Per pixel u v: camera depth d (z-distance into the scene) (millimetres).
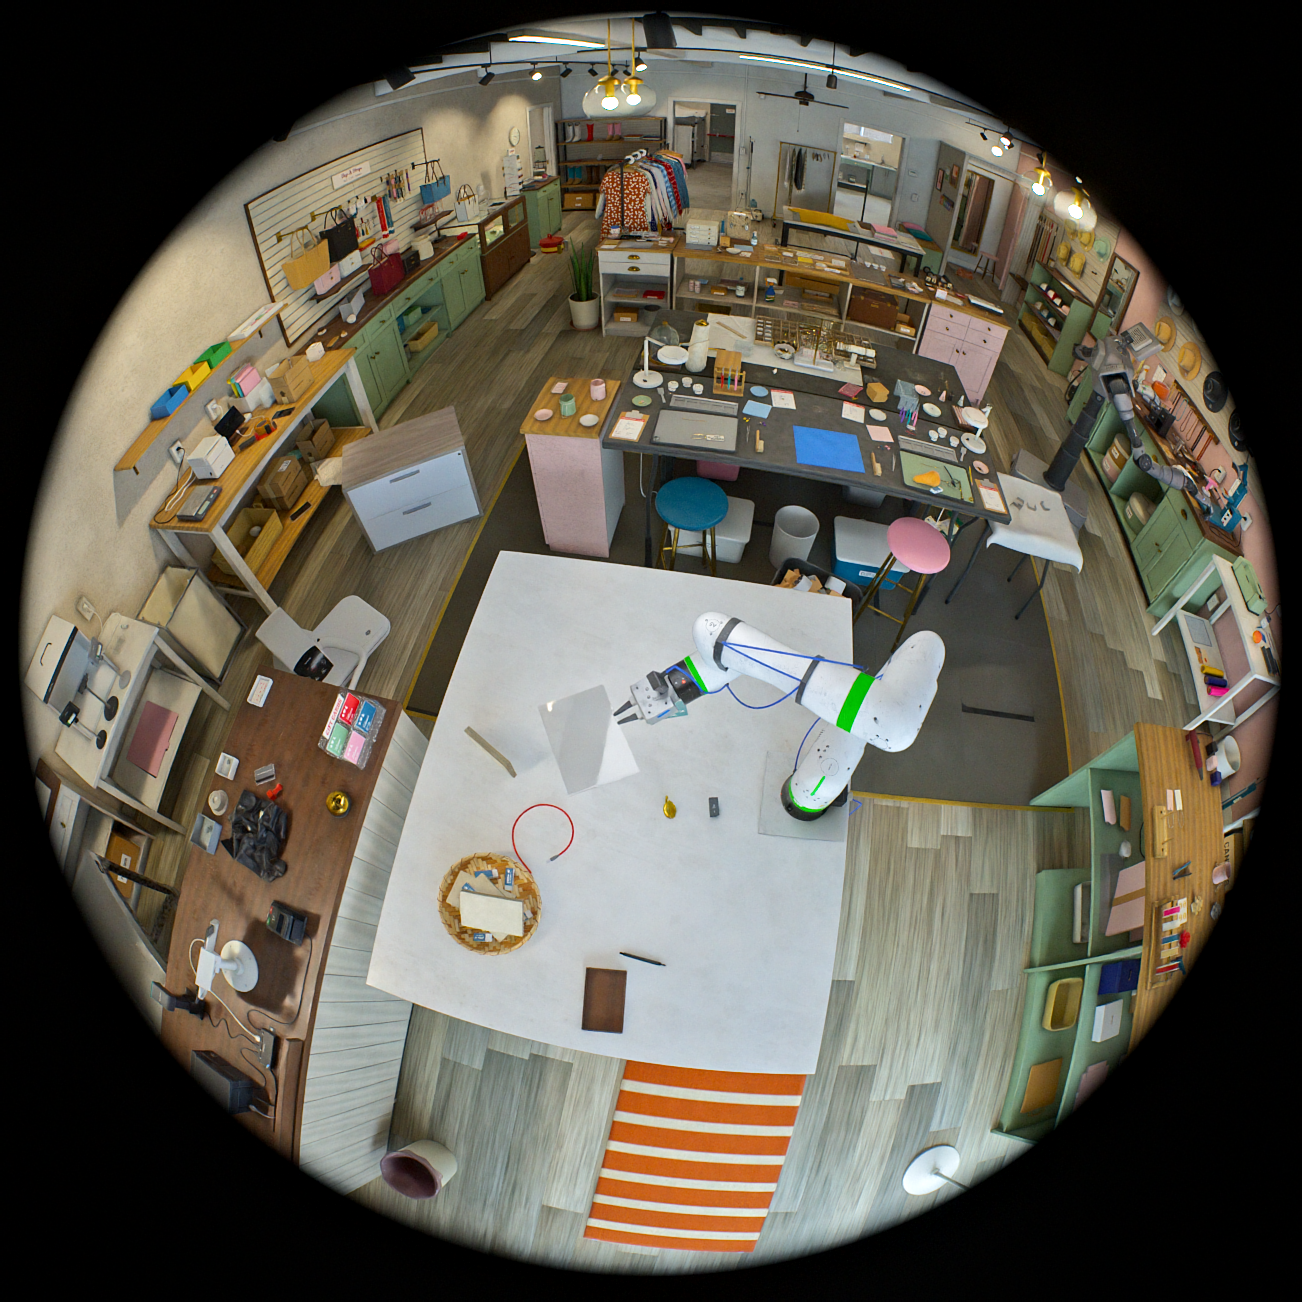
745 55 2114
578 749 1717
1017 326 5408
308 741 1579
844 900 2184
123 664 1845
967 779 2449
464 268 4348
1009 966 1930
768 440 2322
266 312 2545
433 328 4344
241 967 1146
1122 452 3342
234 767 1499
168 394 2061
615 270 3862
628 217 4069
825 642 1915
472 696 1807
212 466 2263
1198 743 1438
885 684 1101
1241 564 1983
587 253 5734
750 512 3028
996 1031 1760
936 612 2960
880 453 2309
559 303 4890
